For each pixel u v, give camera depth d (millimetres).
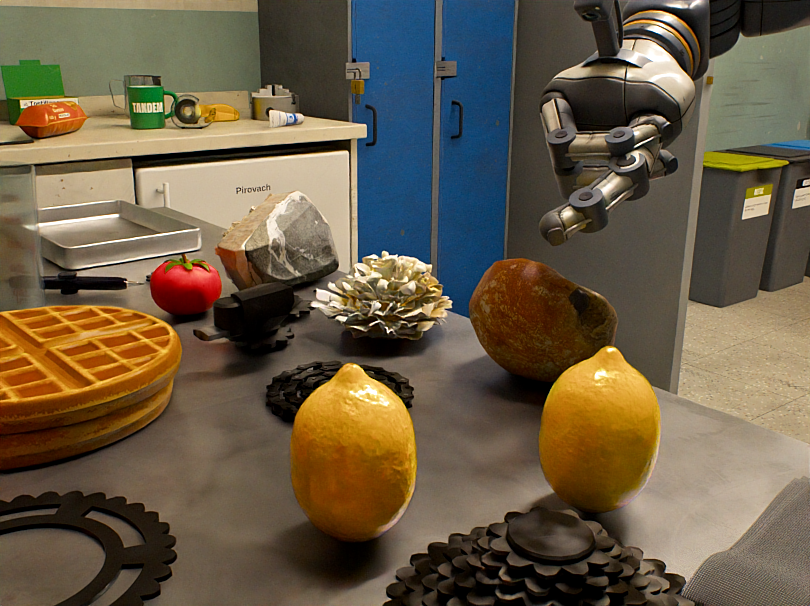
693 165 2306
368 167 2302
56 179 1685
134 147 1744
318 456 365
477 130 2511
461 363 619
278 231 753
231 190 1923
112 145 1716
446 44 2365
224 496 439
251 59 2509
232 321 582
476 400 556
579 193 470
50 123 1736
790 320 3528
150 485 449
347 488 364
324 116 2310
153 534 400
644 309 2522
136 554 385
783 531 397
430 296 648
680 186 2350
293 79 2399
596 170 505
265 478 457
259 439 501
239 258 734
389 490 369
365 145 2279
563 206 466
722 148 4115
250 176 1944
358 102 2190
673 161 494
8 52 2109
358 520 370
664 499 438
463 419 529
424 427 517
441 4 2320
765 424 2575
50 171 1674
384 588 366
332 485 365
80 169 1708
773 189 3669
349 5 2146
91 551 391
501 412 539
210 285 706
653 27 543
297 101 2190
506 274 548
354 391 371
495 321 551
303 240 776
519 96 2787
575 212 464
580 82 529
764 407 2694
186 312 706
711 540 403
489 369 608
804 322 3504
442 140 2438
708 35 566
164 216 997
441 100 2401
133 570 378
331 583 369
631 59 518
